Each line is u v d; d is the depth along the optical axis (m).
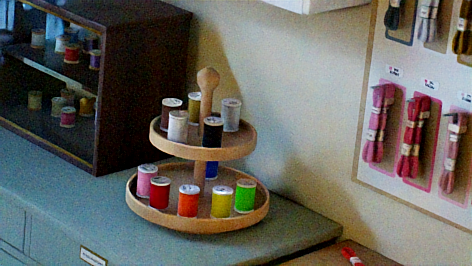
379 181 2.423
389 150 2.397
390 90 2.357
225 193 2.377
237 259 2.336
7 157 2.682
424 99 2.302
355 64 2.459
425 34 2.252
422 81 2.325
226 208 2.388
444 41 2.281
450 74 2.280
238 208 2.434
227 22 2.690
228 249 2.371
